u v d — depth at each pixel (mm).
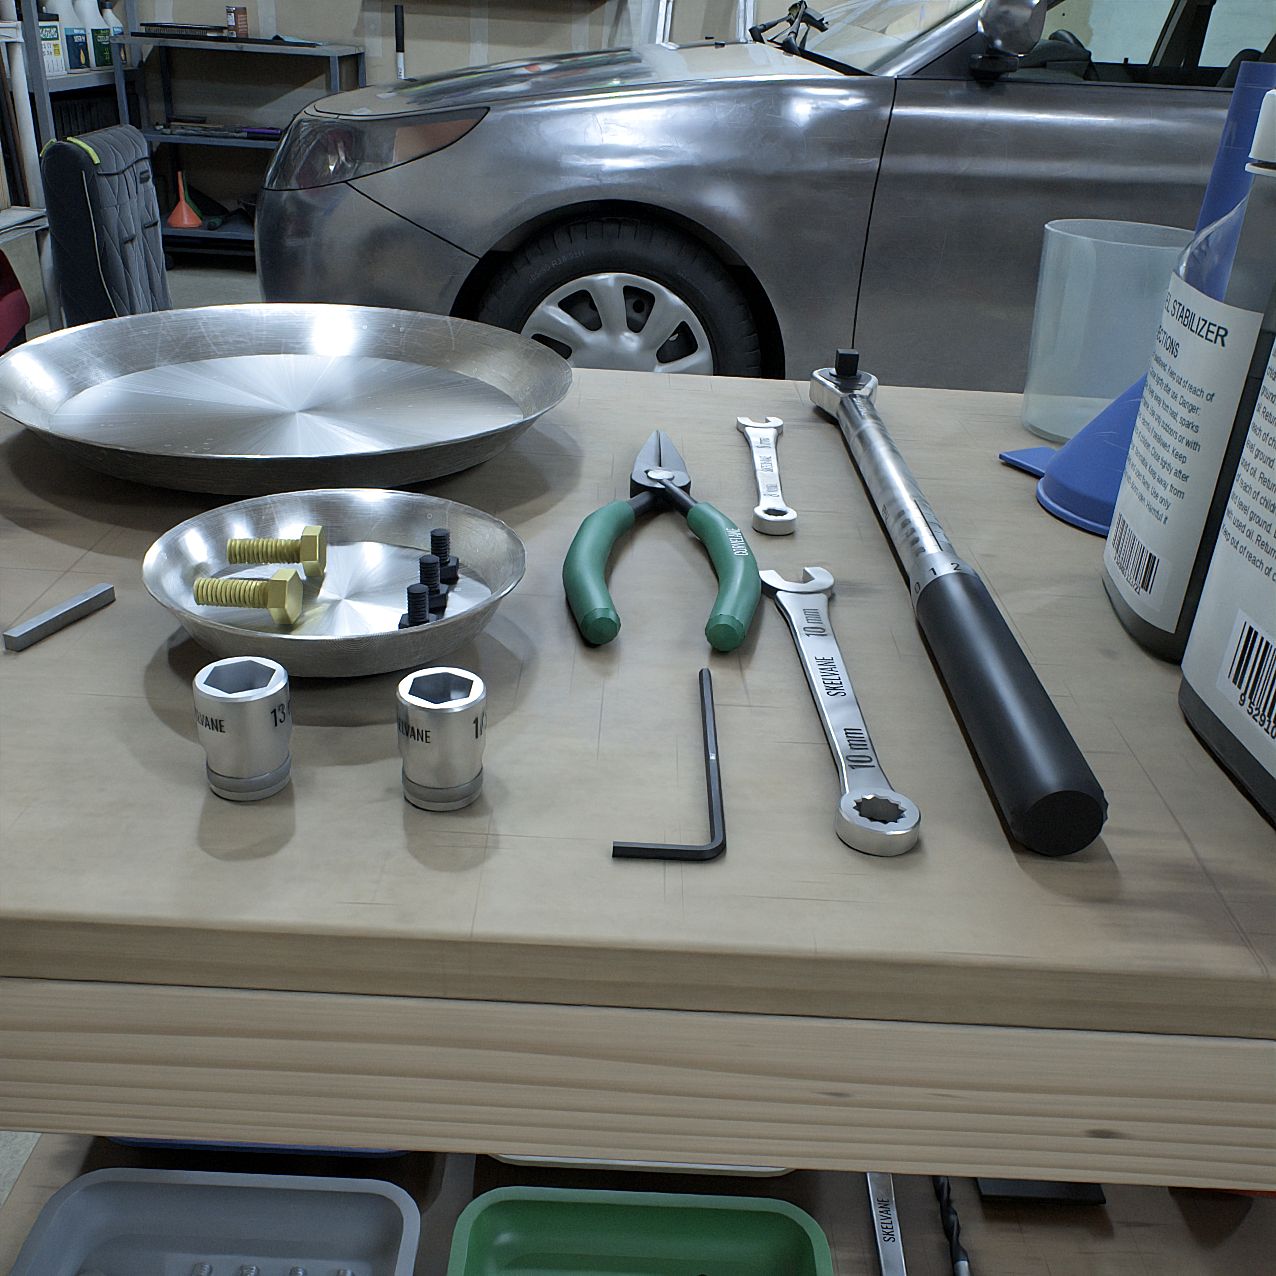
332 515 392
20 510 430
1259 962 255
